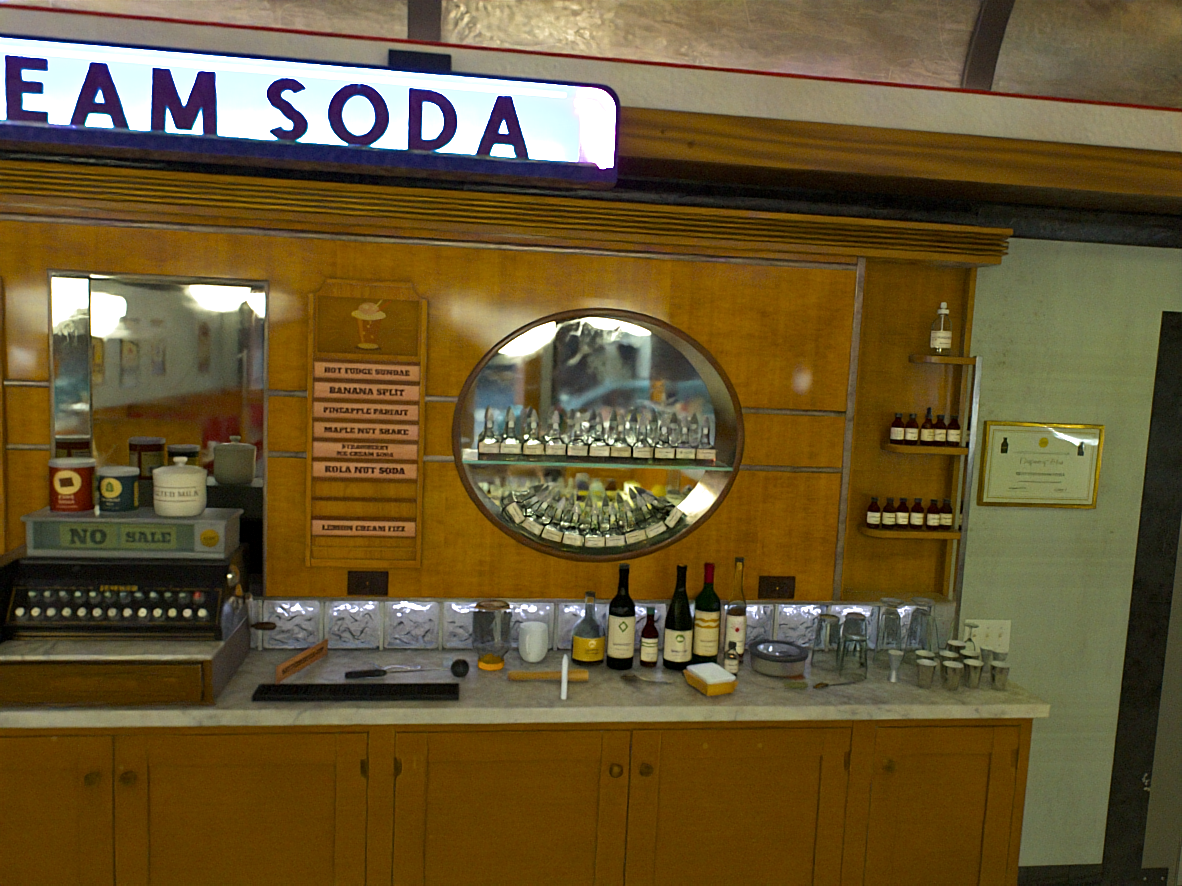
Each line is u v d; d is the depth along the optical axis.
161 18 2.208
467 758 2.301
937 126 2.493
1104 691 3.128
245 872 2.267
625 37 2.420
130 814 2.206
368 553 2.600
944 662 2.560
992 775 2.500
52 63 2.169
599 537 2.715
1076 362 2.981
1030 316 2.943
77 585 2.248
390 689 2.337
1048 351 2.964
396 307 2.535
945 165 2.500
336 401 2.533
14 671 2.124
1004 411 2.967
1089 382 2.995
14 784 2.171
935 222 2.848
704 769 2.396
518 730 2.317
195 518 2.322
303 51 2.263
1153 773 3.247
